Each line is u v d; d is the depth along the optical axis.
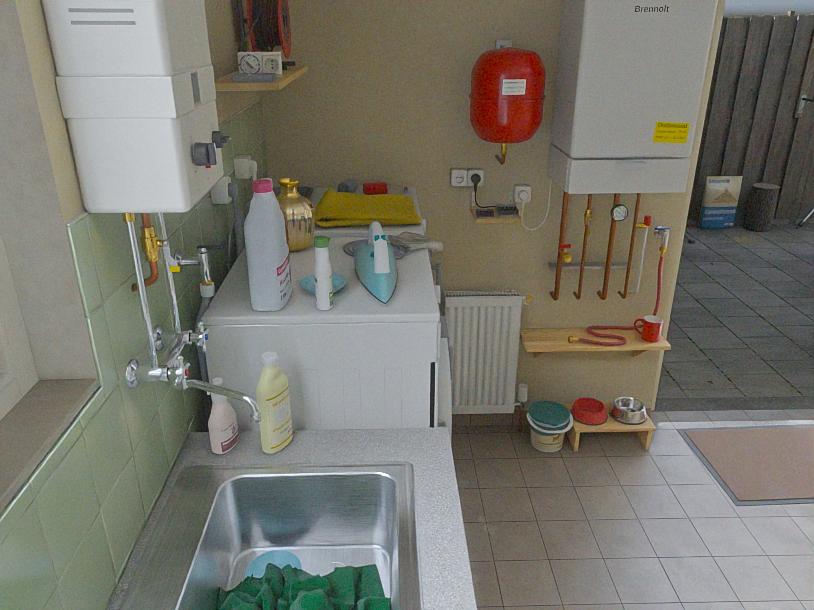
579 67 2.255
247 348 1.544
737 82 5.786
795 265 5.238
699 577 2.336
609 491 2.754
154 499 1.350
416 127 2.634
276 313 1.531
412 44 2.511
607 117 2.317
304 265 1.827
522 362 3.070
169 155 1.024
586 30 2.204
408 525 1.283
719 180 6.008
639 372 3.111
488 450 3.014
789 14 11.115
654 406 3.307
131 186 1.041
